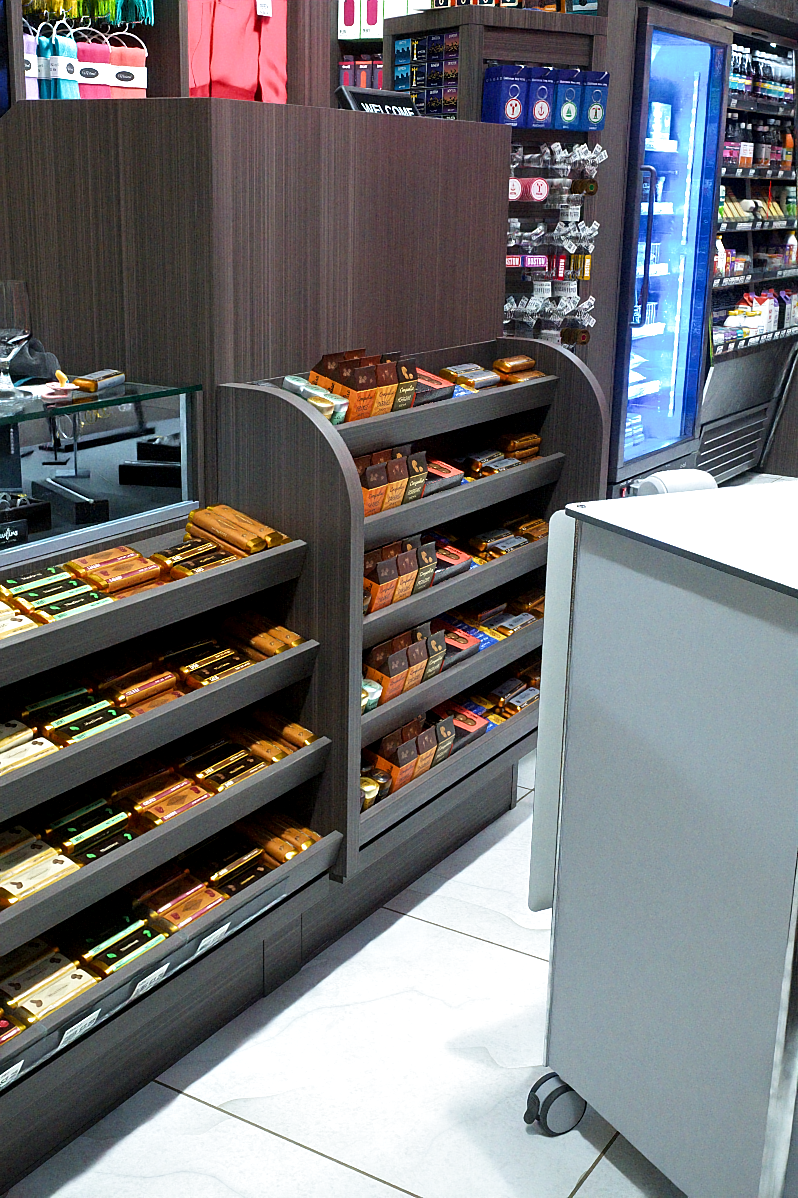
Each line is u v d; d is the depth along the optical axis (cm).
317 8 460.1
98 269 213.4
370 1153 190.5
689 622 157.5
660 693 163.5
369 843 226.5
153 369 212.3
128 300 211.7
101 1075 193.8
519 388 258.2
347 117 223.4
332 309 228.8
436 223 251.6
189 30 435.9
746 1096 158.6
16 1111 165.3
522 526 272.8
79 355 219.5
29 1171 185.0
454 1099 202.1
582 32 289.5
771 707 147.5
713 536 159.7
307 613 207.6
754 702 149.7
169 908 188.4
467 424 246.5
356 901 246.0
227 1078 205.7
